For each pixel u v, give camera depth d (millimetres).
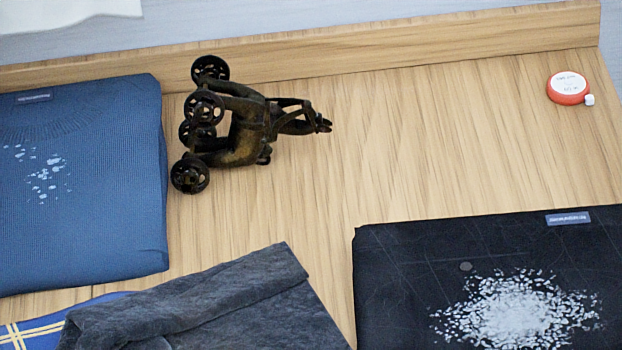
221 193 1572
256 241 1512
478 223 1460
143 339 1396
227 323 1421
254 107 1535
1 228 1487
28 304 1466
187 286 1456
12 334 1436
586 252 1416
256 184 1578
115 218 1496
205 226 1534
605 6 1726
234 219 1539
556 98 1637
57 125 1598
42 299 1470
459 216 1517
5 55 1694
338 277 1464
